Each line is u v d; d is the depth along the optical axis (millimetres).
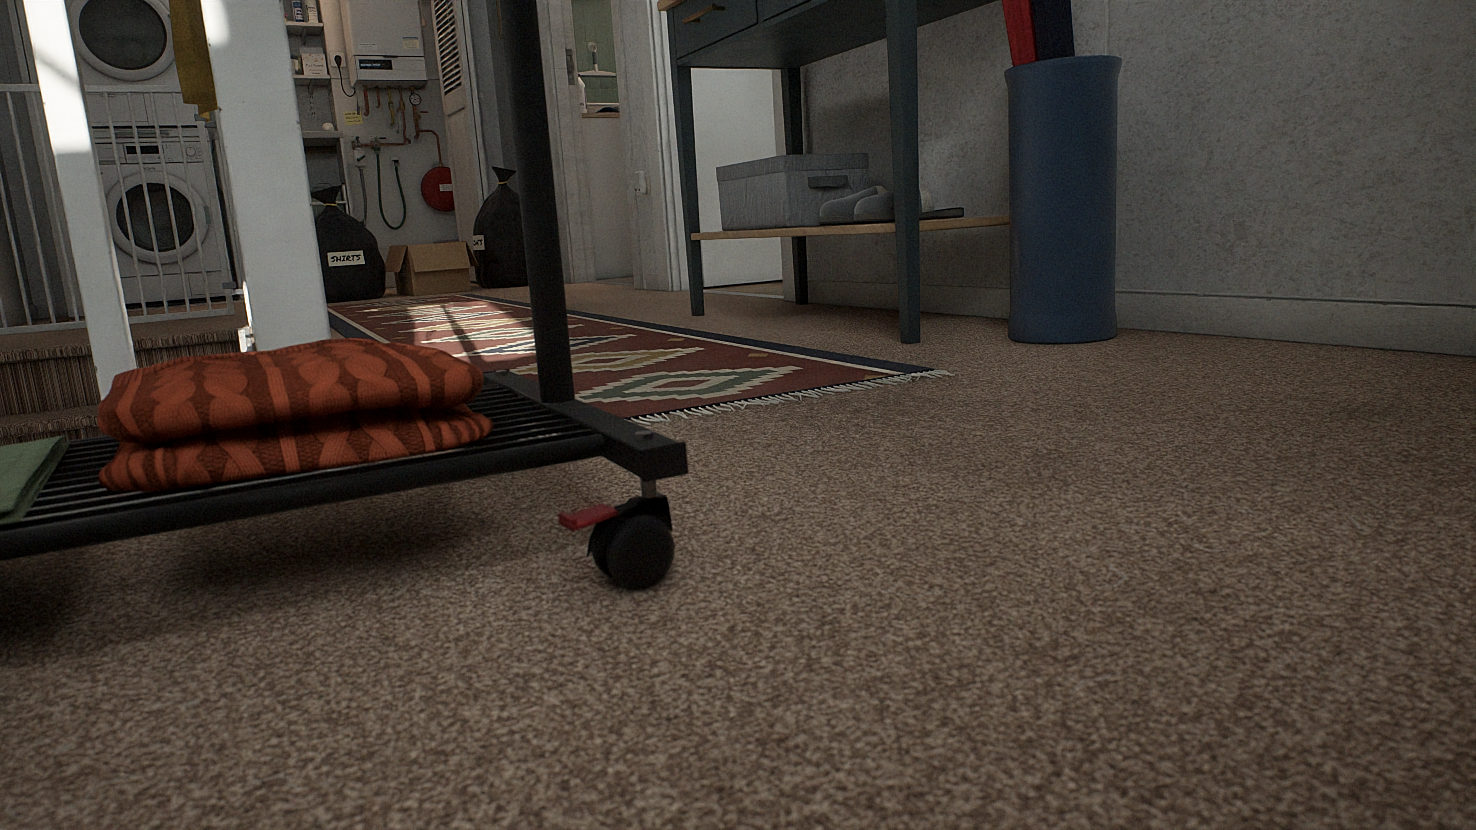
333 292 4277
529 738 454
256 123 922
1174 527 686
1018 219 1624
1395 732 413
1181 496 756
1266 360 1333
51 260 4565
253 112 920
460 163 5241
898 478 859
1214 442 913
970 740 428
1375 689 449
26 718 508
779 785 404
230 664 558
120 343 912
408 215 5896
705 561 679
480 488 918
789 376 1428
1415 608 532
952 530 711
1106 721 437
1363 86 1343
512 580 666
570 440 657
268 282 946
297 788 425
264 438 608
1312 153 1419
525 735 457
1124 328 1757
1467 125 1238
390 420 646
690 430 1119
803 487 850
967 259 2122
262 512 570
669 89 3451
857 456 947
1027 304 1633
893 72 1649
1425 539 633
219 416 579
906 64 1635
